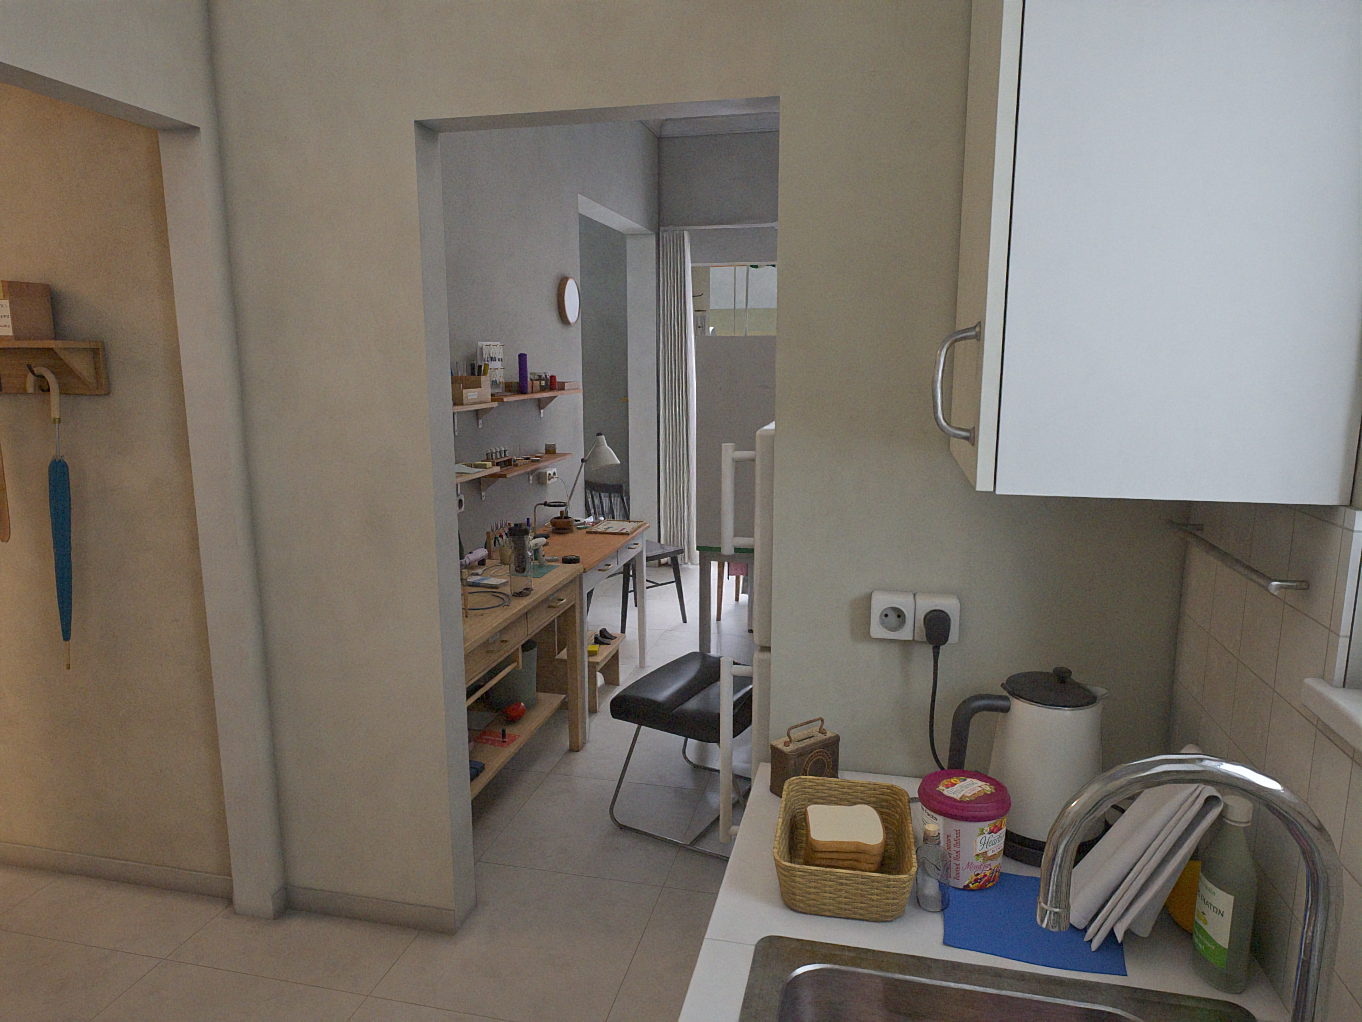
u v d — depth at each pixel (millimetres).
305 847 2466
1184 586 1246
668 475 6407
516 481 3974
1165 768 663
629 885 2617
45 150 2272
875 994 950
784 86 1263
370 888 2440
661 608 5479
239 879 2463
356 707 2348
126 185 2236
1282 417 828
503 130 3707
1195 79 797
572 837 2878
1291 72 780
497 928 2422
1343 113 776
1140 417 855
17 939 2379
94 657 2521
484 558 3389
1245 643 1031
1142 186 821
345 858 2441
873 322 1291
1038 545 1292
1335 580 833
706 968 958
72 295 2329
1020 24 823
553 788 3204
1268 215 802
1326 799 834
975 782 1139
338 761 2391
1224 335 827
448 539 2274
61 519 2390
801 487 1356
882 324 1288
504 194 3740
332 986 2200
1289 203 797
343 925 2435
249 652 2328
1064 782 1136
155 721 2511
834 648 1388
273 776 2439
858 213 1270
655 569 6476
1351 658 822
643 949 2335
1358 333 802
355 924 2440
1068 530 1279
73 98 1860
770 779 1341
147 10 1937
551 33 1932
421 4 1986
